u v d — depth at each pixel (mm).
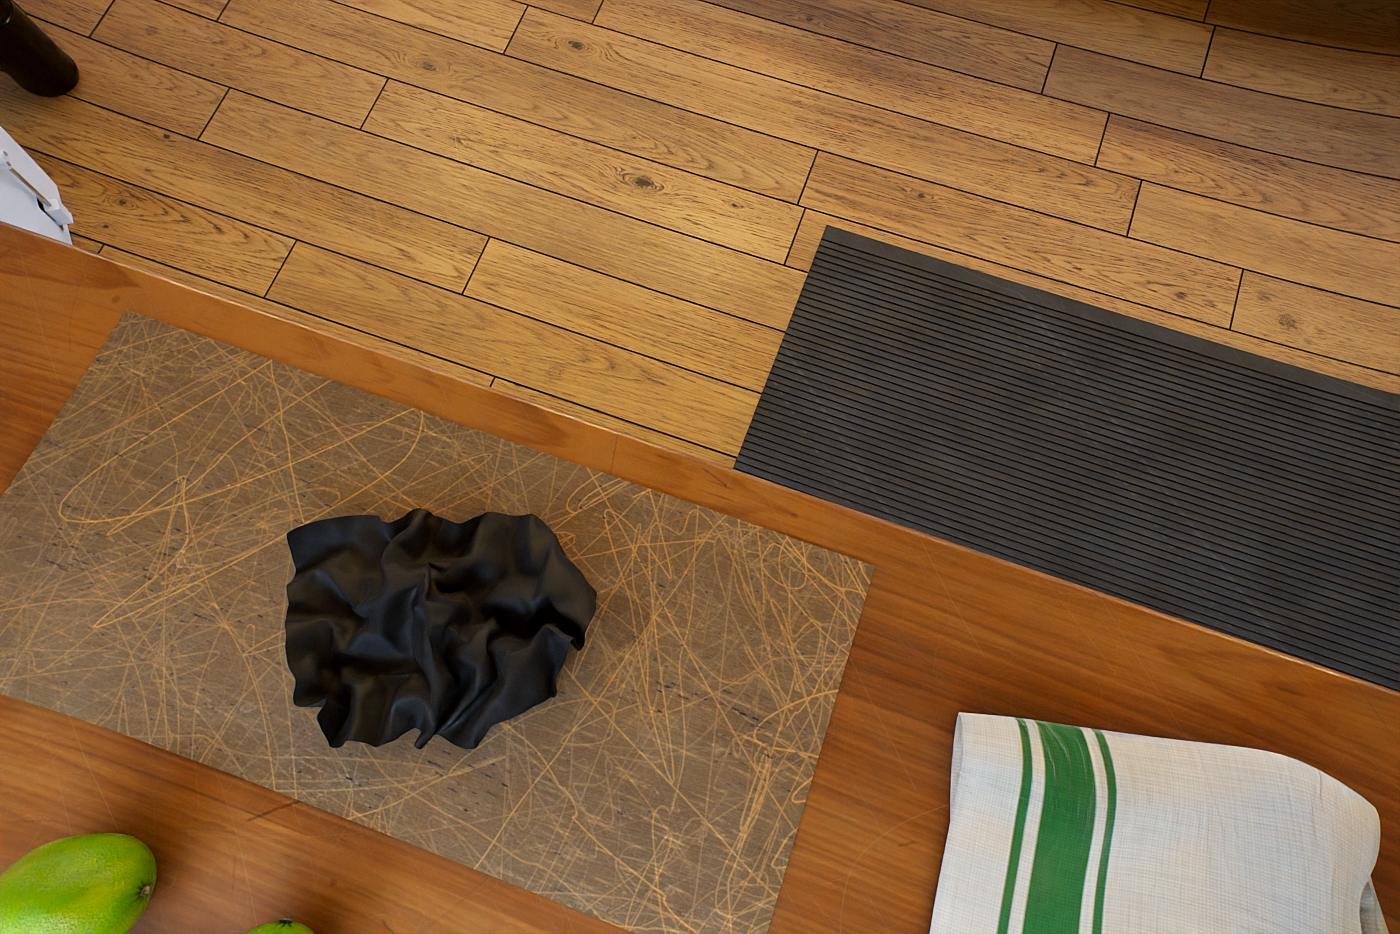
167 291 518
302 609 451
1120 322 1388
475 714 437
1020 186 1470
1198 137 1495
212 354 504
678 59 1551
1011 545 1280
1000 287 1408
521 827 428
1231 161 1480
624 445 488
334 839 428
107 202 1465
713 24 1573
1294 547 1280
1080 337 1380
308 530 459
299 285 1419
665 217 1456
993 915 412
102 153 1492
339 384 498
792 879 422
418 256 1435
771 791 432
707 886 420
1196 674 450
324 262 1431
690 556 468
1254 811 414
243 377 500
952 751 439
